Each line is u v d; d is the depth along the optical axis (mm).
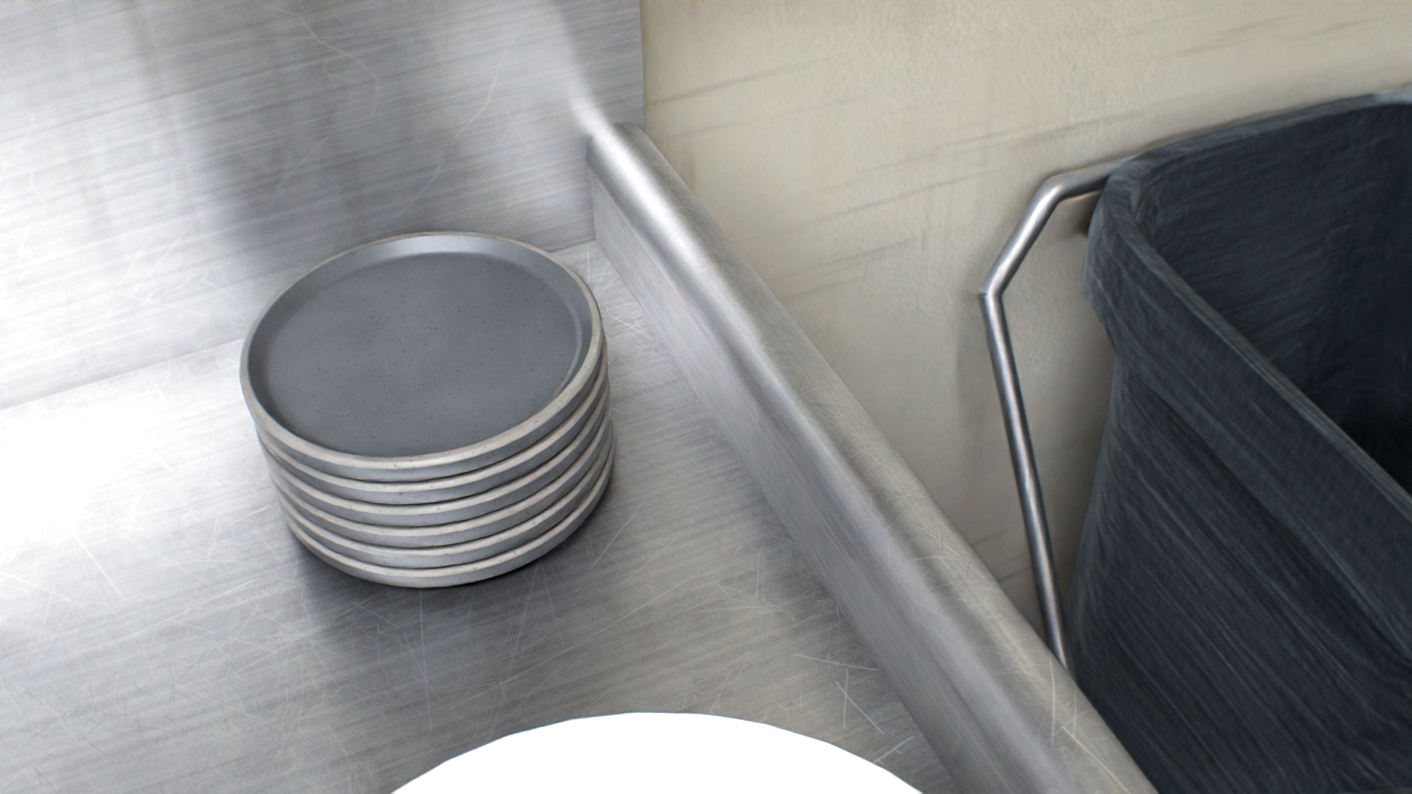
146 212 697
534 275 673
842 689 579
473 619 613
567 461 612
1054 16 934
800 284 990
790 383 616
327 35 681
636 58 764
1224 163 1012
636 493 669
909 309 1051
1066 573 1379
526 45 731
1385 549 727
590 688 583
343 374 620
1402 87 1078
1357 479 740
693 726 491
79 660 595
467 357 628
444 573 610
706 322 671
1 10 600
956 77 932
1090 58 971
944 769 546
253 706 577
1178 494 958
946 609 519
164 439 705
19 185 656
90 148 662
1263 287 1112
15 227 669
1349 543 755
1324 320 1176
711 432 700
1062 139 1009
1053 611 1026
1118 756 463
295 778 549
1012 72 950
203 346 760
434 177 757
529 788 477
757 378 631
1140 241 907
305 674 590
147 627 610
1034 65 954
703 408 714
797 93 888
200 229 716
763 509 659
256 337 632
